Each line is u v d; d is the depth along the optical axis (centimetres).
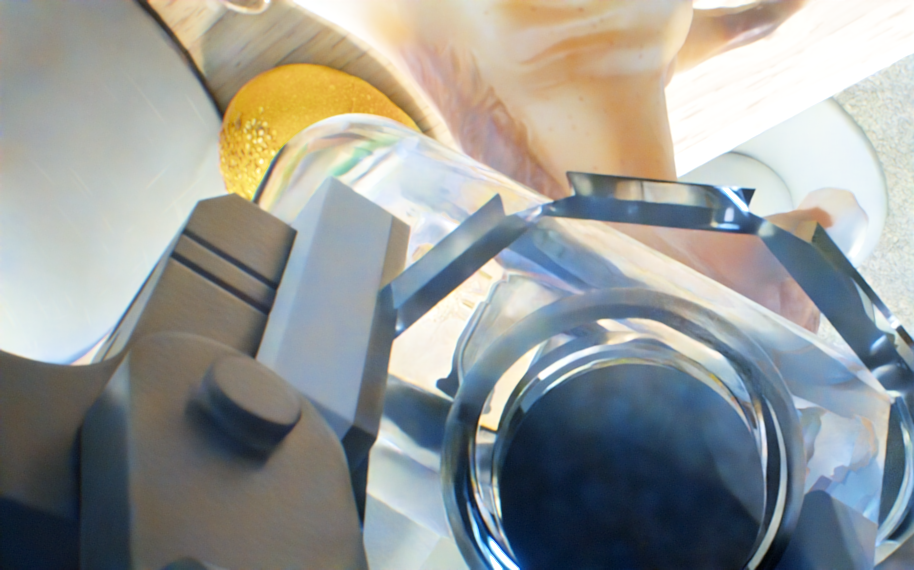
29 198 48.6
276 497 7.9
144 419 7.7
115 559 7.0
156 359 8.2
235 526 7.5
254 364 8.5
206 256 10.7
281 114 49.9
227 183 52.5
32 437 7.9
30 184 48.6
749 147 155.9
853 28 42.8
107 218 50.8
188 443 7.8
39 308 49.5
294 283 10.4
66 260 49.6
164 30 53.3
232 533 7.4
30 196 48.6
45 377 8.4
